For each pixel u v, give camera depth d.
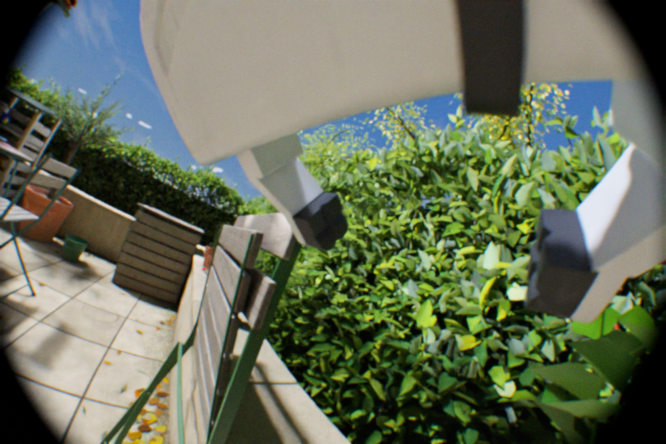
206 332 0.329
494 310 0.461
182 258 1.737
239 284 0.228
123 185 2.122
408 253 0.710
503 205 0.455
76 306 0.794
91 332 0.714
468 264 0.446
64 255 1.133
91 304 0.916
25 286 0.532
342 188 1.098
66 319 0.651
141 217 1.529
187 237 1.773
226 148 0.059
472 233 0.485
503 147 0.550
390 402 0.543
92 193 1.863
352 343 0.645
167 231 1.666
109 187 2.026
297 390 0.426
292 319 0.877
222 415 0.180
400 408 0.461
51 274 0.845
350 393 0.503
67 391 0.351
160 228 1.629
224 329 0.234
